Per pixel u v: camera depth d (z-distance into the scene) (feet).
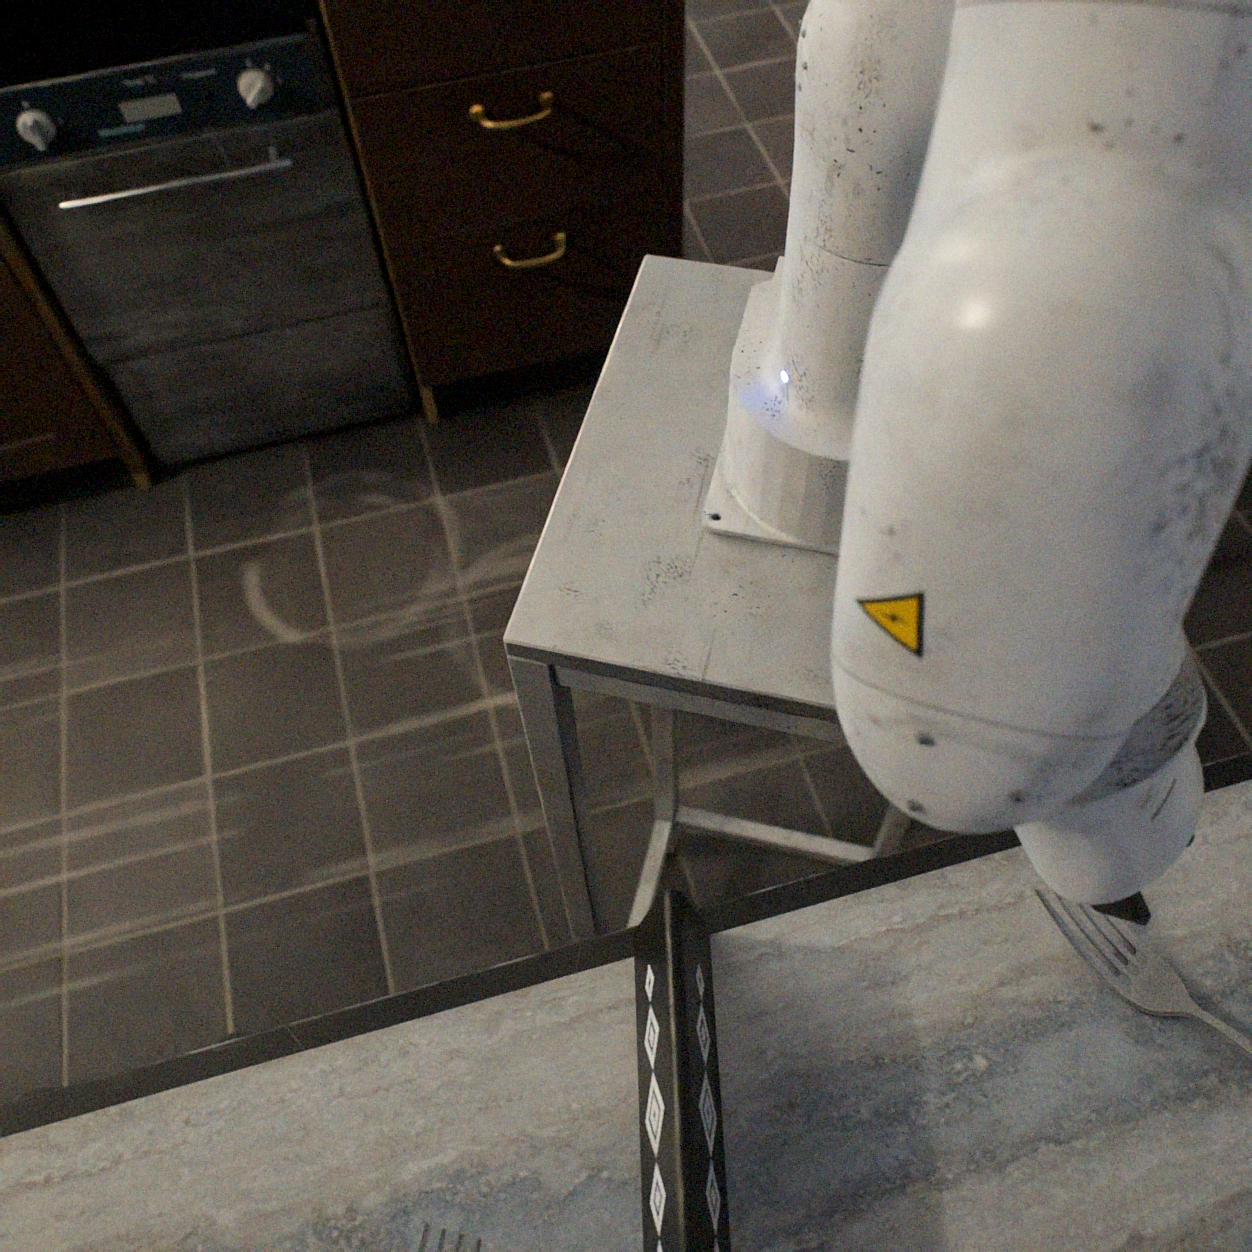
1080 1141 1.434
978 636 0.825
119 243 5.272
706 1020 1.473
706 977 1.520
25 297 5.238
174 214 5.229
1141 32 0.669
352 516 6.286
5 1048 4.792
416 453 6.518
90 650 5.864
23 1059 4.765
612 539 2.050
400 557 6.118
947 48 1.341
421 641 5.822
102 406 5.909
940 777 0.939
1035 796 0.928
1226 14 0.652
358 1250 1.396
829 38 1.384
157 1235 1.413
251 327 5.841
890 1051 1.501
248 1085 1.505
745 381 1.912
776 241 7.398
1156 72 0.680
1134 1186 1.405
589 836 2.736
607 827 5.238
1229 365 0.688
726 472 2.100
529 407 6.681
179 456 6.410
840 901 1.612
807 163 1.529
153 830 5.310
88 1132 1.481
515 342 6.226
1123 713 0.855
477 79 4.961
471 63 4.897
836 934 1.587
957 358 0.717
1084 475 0.711
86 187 5.016
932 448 0.751
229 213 5.298
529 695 2.087
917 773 0.949
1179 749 1.107
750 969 1.565
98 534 6.279
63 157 4.883
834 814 5.235
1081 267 0.673
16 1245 1.412
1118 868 1.191
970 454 0.734
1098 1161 1.421
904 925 1.591
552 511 2.090
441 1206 1.419
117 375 5.858
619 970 1.571
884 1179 1.419
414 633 5.850
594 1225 1.402
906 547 0.807
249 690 5.702
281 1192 1.434
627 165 5.513
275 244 5.493
